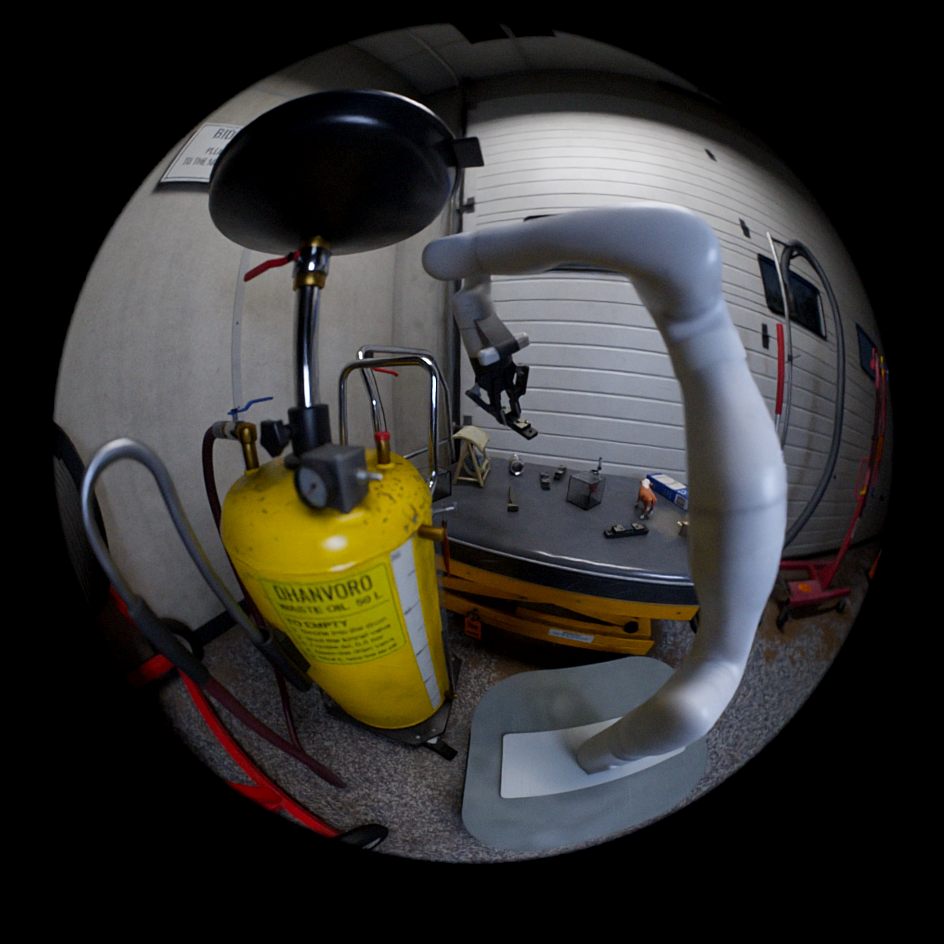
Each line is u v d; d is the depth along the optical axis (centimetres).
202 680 6.3
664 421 93.1
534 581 51.7
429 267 32.7
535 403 114.3
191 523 48.7
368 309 119.4
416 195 22.9
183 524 11.7
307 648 21.9
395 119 10.3
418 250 121.4
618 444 103.7
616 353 95.3
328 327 99.2
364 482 26.5
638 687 30.3
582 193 77.8
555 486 82.8
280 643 19.9
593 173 70.8
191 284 36.7
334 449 24.8
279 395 83.0
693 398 16.0
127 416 24.9
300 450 29.1
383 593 25.1
